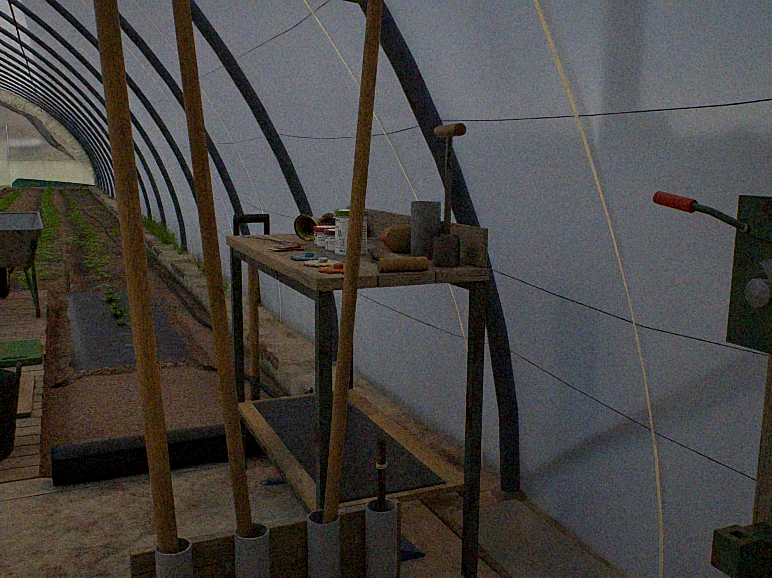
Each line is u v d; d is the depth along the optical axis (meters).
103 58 1.126
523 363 2.128
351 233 1.337
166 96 5.197
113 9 1.118
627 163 1.385
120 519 2.121
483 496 2.265
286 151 3.439
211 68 3.708
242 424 2.427
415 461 1.948
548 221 1.732
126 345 4.308
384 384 3.204
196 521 2.113
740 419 1.402
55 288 6.271
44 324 4.567
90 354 4.102
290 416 2.278
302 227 2.230
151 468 1.257
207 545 1.367
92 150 19.190
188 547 1.300
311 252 1.828
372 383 3.338
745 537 0.881
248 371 4.002
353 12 2.023
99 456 2.342
